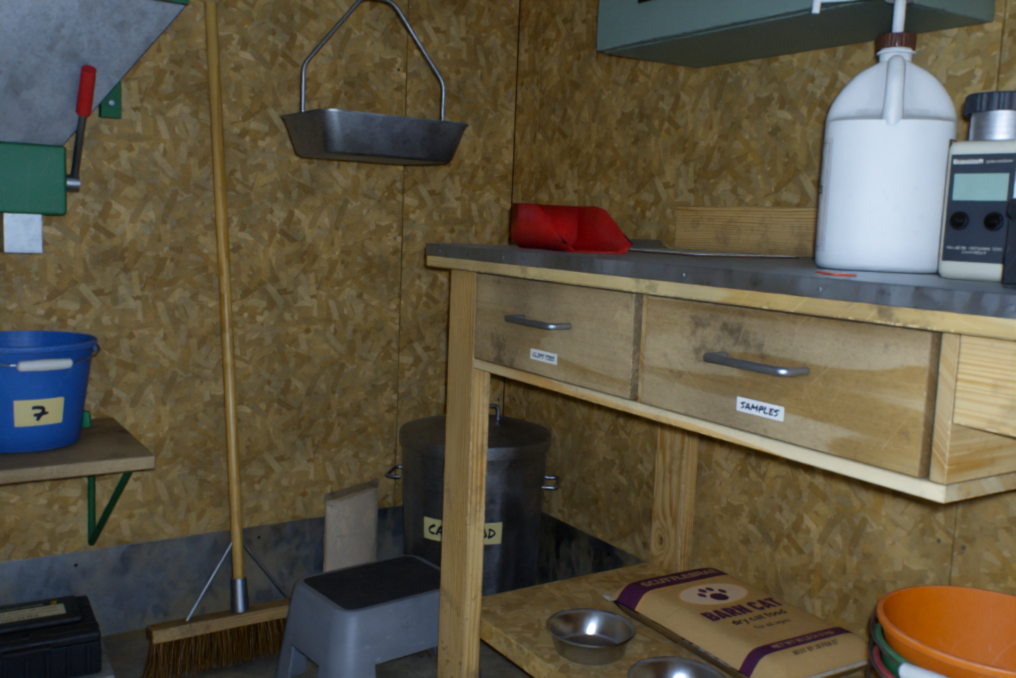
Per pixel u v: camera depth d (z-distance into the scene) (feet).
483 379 5.491
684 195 6.699
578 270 4.377
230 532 7.455
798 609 5.471
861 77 4.009
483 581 7.206
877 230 3.875
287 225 7.426
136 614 7.140
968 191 3.422
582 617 5.506
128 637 7.027
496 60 8.259
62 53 5.490
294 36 7.288
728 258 4.970
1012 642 4.097
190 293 7.087
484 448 5.550
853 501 5.607
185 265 7.044
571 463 7.876
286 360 7.546
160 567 7.195
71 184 5.925
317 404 7.731
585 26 7.572
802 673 4.854
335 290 7.702
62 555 6.813
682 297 3.825
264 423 7.509
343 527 7.546
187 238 7.030
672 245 6.812
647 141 7.003
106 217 6.717
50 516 6.746
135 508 7.052
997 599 4.138
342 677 5.790
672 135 6.784
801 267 4.110
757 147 6.139
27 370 5.519
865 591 5.558
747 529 6.296
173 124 6.887
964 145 3.435
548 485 8.155
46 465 5.476
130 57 5.676
